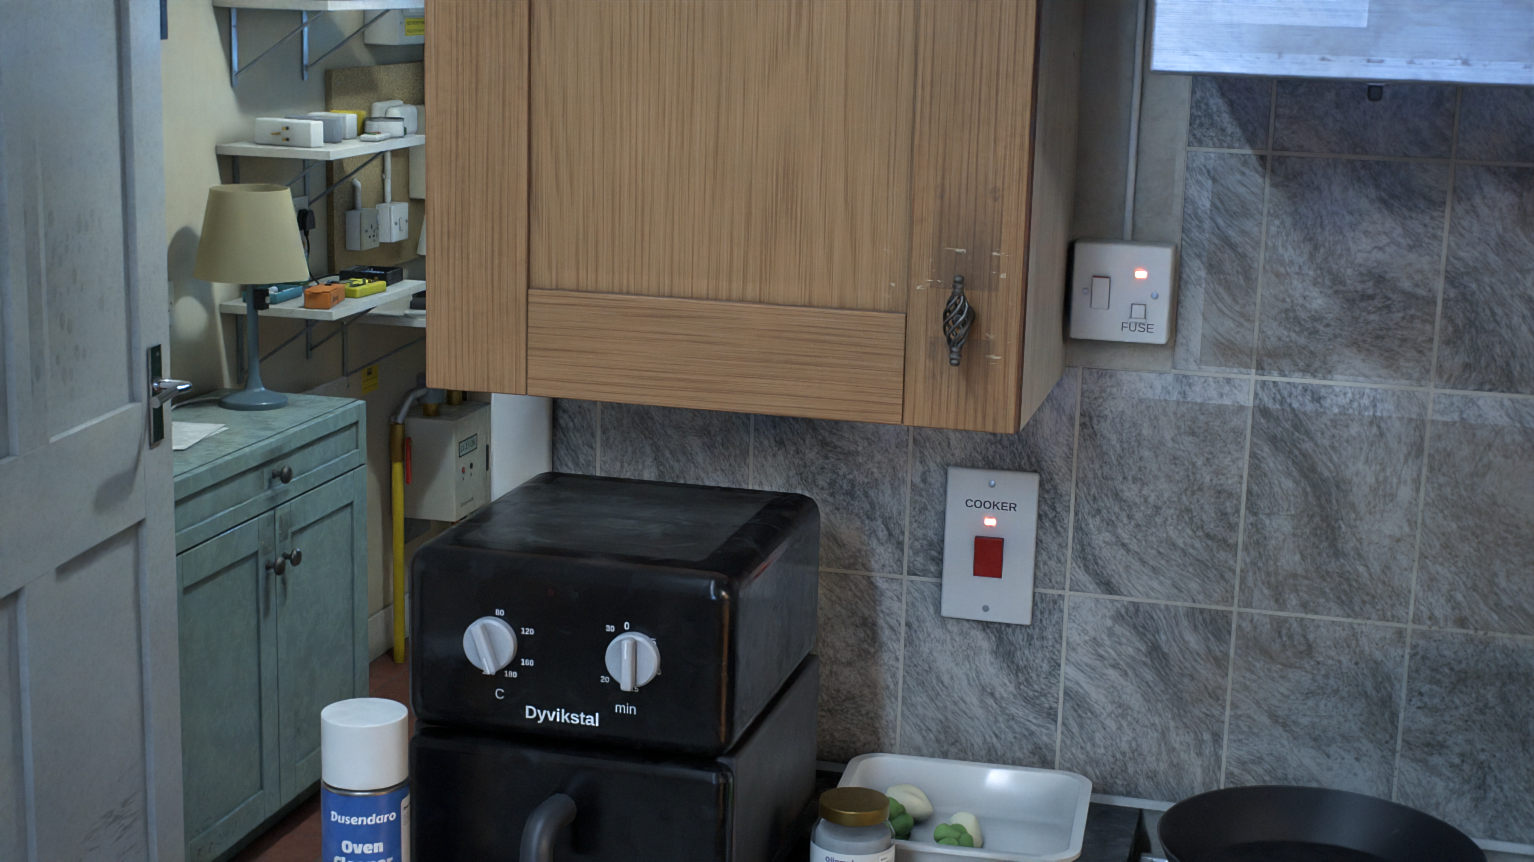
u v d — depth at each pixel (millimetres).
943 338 1725
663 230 1773
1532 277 1892
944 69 1684
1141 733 2059
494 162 1791
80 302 3139
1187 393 1986
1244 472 1988
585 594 1679
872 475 2076
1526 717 1967
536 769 1719
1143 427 2002
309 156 4348
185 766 3804
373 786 1628
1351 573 1981
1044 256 1806
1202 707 2040
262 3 4310
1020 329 1712
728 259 1764
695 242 1769
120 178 3244
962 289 1683
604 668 1688
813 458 2088
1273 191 1933
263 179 4603
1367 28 1434
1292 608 2000
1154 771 2063
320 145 4406
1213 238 1953
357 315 4933
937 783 2031
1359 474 1962
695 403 1788
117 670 3332
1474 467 1935
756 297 1765
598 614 1680
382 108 5037
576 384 1811
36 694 3047
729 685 1674
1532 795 1979
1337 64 1443
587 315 1797
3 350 2925
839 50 1709
